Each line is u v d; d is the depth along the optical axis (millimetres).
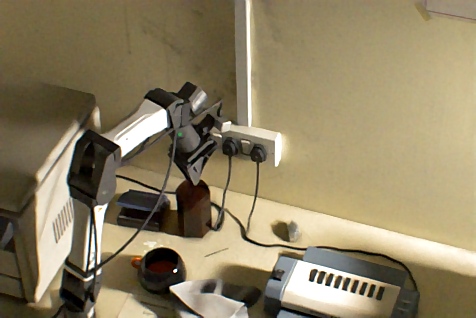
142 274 2807
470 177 2773
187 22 2757
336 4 2579
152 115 2608
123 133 2560
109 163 2509
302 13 2626
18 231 2632
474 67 2564
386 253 2918
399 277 2814
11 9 2924
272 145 2879
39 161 2676
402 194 2883
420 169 2809
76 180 2549
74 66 2979
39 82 2875
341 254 2867
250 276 2865
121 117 3043
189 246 2936
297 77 2752
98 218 2600
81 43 2919
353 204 2962
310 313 2725
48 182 2701
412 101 2683
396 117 2730
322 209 3012
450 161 2761
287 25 2662
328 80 2727
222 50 2777
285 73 2757
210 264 2893
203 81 2862
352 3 2563
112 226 2986
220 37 2753
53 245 2808
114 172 2539
